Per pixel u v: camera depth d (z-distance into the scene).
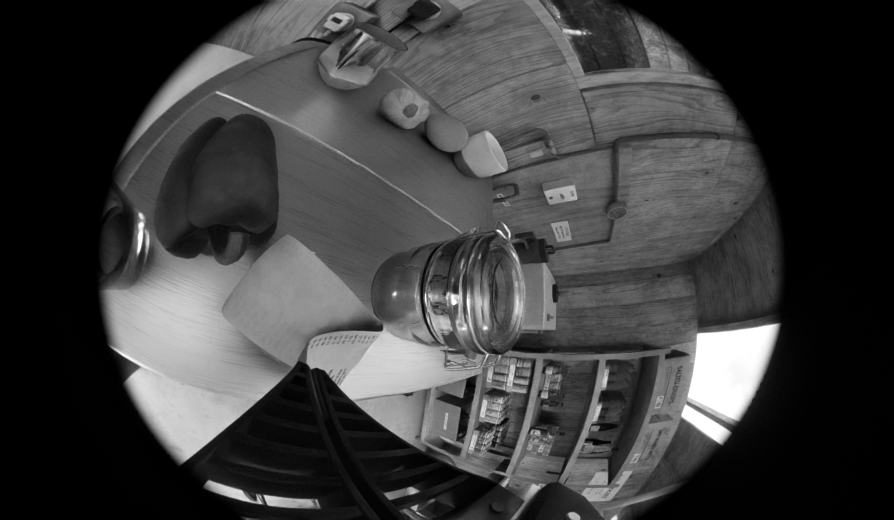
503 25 0.099
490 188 0.420
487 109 0.324
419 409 1.294
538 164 0.450
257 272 0.074
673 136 0.145
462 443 1.231
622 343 0.939
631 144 0.271
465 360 0.137
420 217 0.224
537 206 0.637
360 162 0.164
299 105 0.103
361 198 0.164
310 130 0.119
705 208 0.267
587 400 0.903
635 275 1.031
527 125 0.345
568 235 0.790
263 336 0.068
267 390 0.076
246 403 0.427
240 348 0.072
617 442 0.522
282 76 0.074
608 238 0.713
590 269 1.210
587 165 0.394
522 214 0.705
